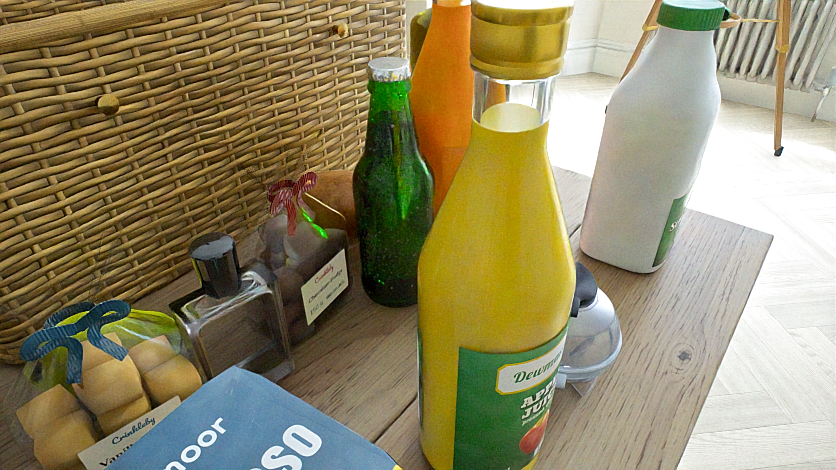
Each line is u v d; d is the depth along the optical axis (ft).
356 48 1.696
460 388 0.778
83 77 1.083
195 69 1.275
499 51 0.548
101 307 0.809
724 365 4.279
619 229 1.392
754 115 8.375
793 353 4.373
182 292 1.408
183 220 1.394
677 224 1.373
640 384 1.145
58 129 1.078
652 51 1.222
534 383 0.772
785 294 4.961
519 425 0.823
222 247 0.918
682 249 1.536
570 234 1.610
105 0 1.995
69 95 1.073
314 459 0.485
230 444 0.498
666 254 1.423
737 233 1.598
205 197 1.425
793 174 6.818
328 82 1.648
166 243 1.377
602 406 1.100
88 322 0.811
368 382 1.158
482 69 0.572
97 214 1.204
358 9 1.643
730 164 7.058
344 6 1.592
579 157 7.273
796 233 5.756
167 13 1.172
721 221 1.651
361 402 1.115
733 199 6.340
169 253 1.395
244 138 1.462
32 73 1.009
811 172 6.855
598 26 9.732
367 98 1.824
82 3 1.937
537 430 0.871
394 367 1.191
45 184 1.094
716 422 3.850
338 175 1.494
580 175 1.900
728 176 6.795
